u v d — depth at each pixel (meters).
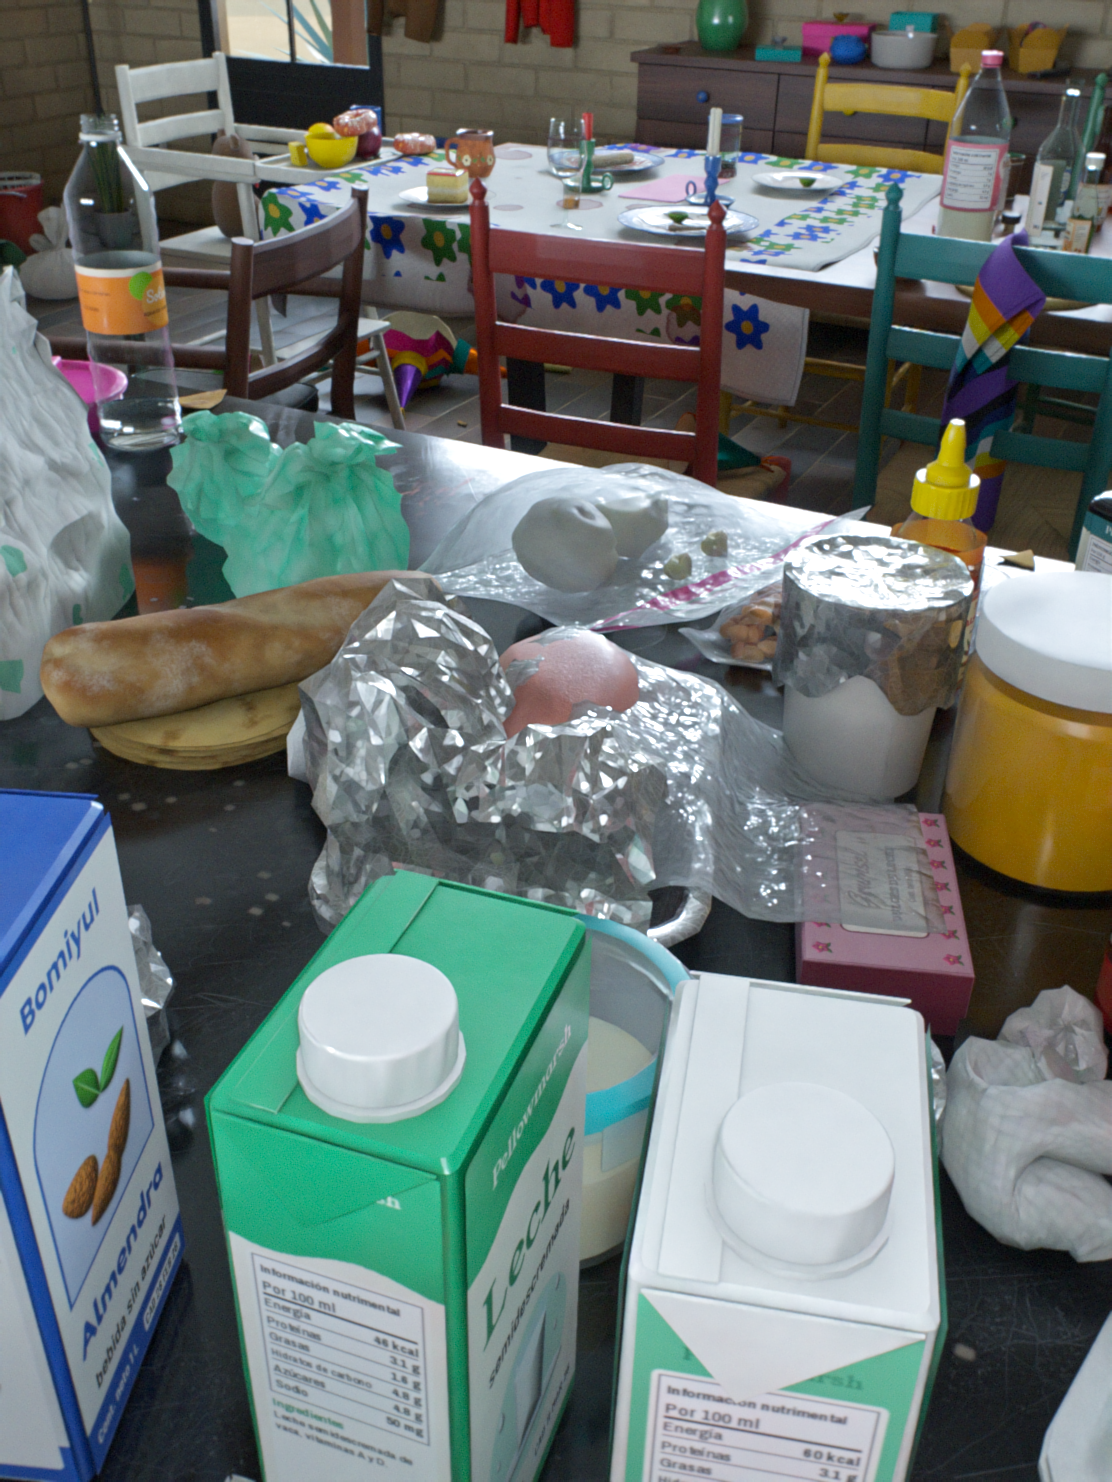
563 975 0.351
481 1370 0.342
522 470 1.176
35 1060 0.369
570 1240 0.413
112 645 0.763
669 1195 0.287
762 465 2.490
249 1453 0.443
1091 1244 0.493
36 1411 0.412
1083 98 4.032
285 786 0.765
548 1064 0.347
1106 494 0.929
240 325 2.291
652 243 2.610
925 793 0.771
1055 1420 0.419
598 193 3.034
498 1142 0.317
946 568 0.739
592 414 4.140
